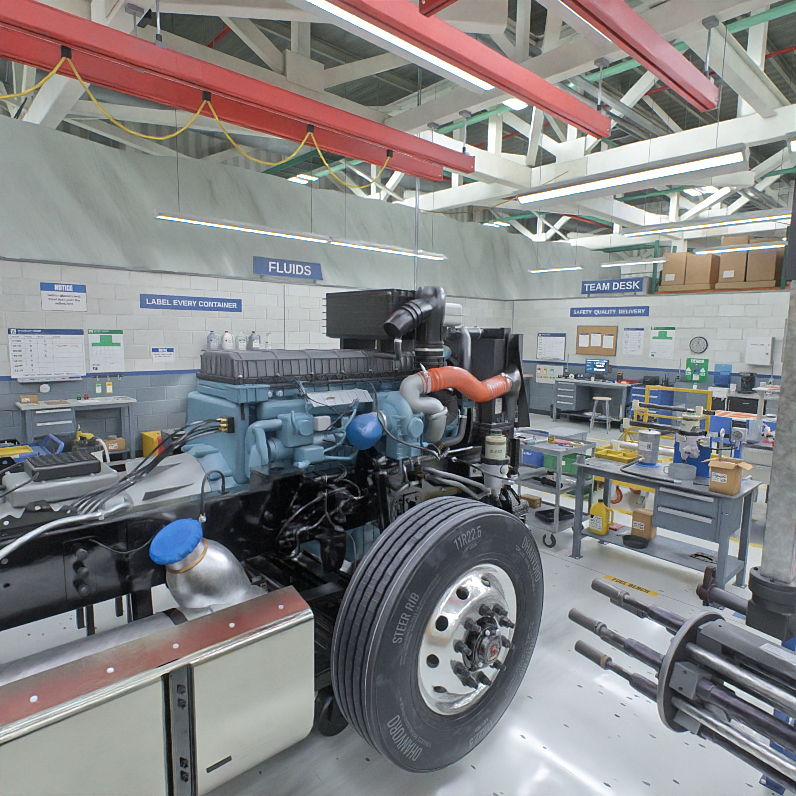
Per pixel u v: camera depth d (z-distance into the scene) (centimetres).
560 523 479.8
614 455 458.1
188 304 789.3
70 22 362.5
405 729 190.9
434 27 357.3
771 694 164.9
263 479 211.8
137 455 763.9
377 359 292.2
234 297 835.7
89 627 310.5
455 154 621.7
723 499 363.1
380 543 202.9
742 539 399.5
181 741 140.3
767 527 169.4
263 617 161.5
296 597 172.3
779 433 165.2
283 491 228.7
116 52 382.5
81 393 708.3
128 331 738.7
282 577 312.8
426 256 939.4
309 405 238.1
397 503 275.2
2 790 116.5
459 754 215.8
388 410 263.2
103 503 187.3
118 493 193.4
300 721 169.4
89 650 150.9
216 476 233.2
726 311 947.7
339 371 275.1
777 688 164.8
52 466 202.5
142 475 203.6
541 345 1225.9
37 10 350.0
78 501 186.8
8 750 116.4
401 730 189.7
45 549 174.2
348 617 192.1
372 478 256.1
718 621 191.3
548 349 1213.3
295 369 257.8
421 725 197.2
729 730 171.3
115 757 131.9
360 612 188.9
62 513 180.0
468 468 303.1
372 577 193.2
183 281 781.1
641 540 432.4
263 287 866.7
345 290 975.6
